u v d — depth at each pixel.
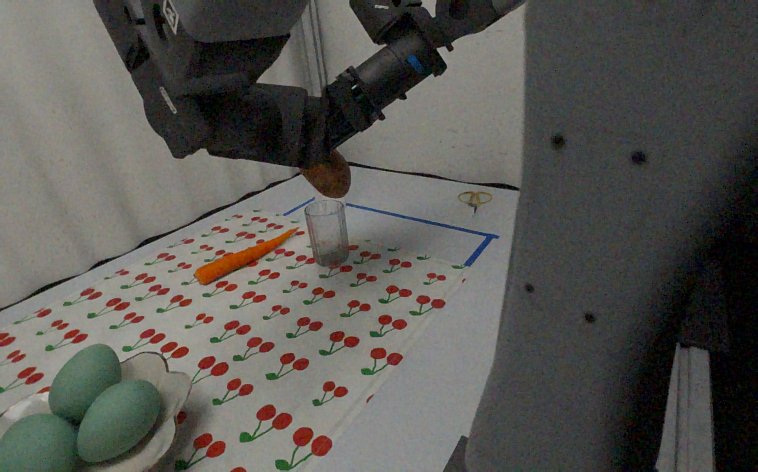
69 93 0.664
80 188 0.702
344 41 1.002
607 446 0.104
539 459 0.122
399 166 1.074
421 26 0.466
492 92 0.858
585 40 0.071
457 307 0.556
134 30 0.266
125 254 0.816
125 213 0.777
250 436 0.402
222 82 0.275
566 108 0.077
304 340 0.520
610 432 0.102
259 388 0.455
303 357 0.493
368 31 0.499
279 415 0.421
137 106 0.755
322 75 1.061
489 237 0.722
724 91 0.060
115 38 0.284
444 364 0.466
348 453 0.378
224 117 0.293
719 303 0.454
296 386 0.454
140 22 0.278
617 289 0.083
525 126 0.087
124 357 0.518
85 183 0.703
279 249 0.743
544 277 0.096
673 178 0.069
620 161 0.074
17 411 0.398
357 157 1.161
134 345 0.538
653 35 0.063
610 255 0.082
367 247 0.724
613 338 0.089
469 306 0.555
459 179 0.978
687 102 0.063
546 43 0.076
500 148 0.909
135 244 0.800
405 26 0.501
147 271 0.710
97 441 0.355
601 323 0.089
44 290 0.714
